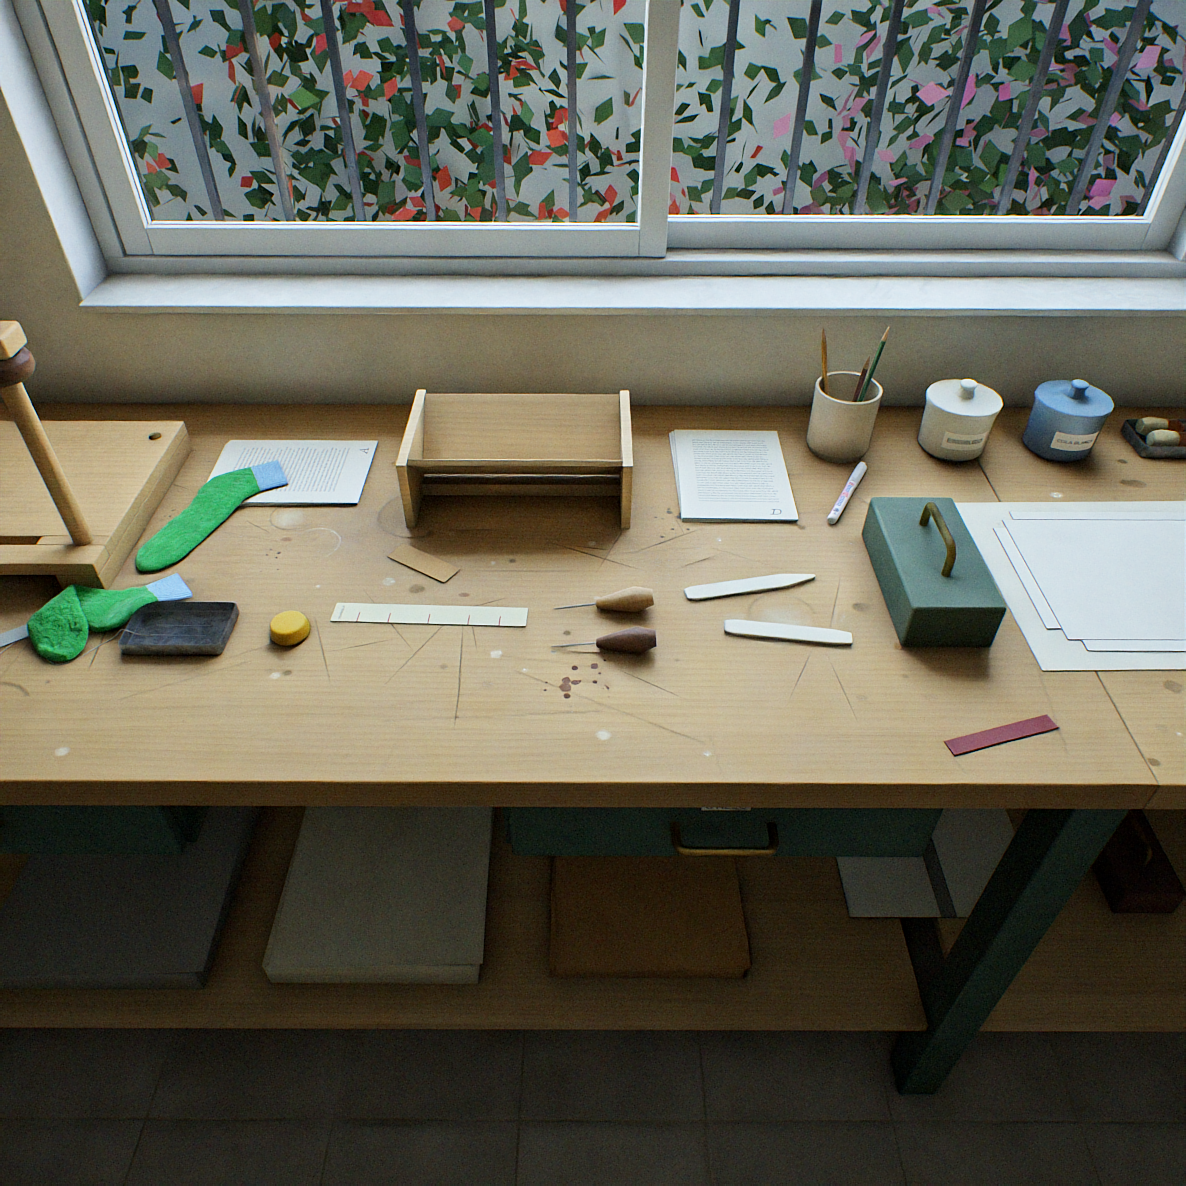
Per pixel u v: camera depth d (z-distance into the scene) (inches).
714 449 49.97
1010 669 37.98
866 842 37.73
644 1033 61.26
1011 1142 56.42
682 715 36.06
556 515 45.83
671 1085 58.83
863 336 51.22
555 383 53.25
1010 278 52.25
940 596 37.84
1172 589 41.58
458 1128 56.92
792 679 37.52
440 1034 61.18
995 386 53.31
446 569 42.53
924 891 59.55
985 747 34.91
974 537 44.50
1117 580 42.04
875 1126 57.07
